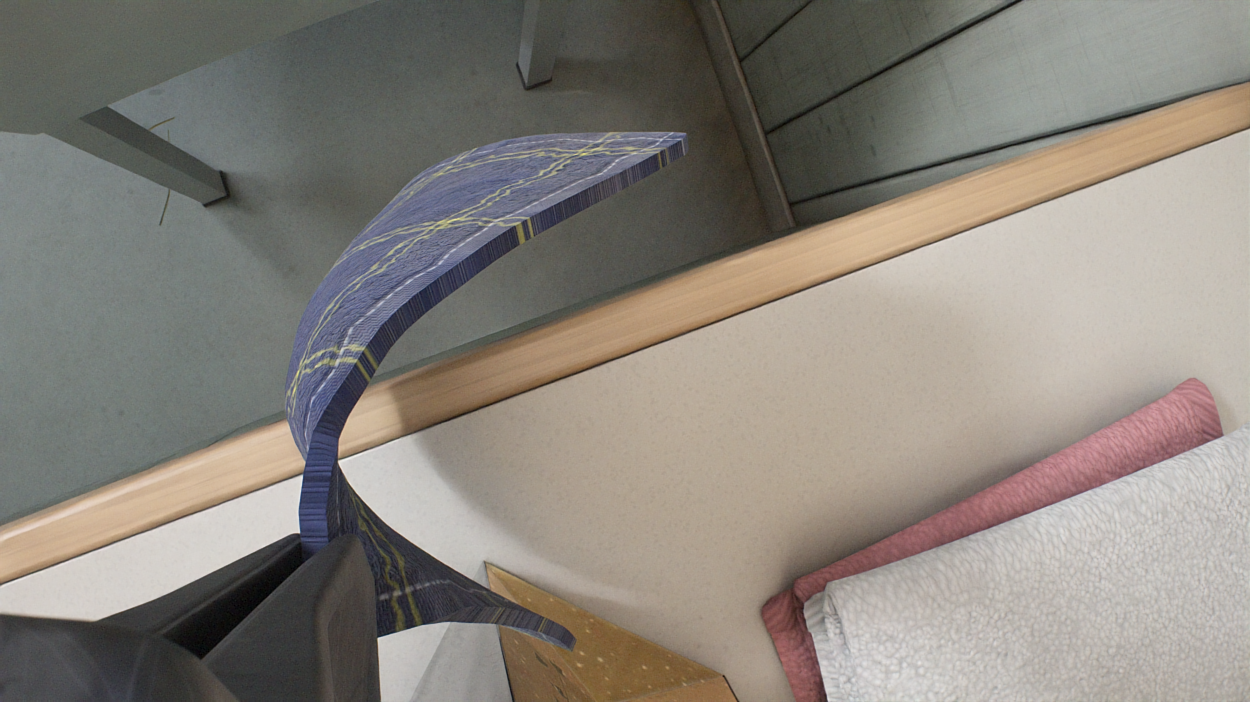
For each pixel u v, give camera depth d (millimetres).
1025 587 351
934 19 734
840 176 1039
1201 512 360
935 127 800
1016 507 390
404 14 1244
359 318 177
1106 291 427
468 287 1278
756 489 411
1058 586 353
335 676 123
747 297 404
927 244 417
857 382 413
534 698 285
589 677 367
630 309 399
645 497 405
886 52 833
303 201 1243
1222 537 363
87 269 1210
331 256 1252
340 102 1241
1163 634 362
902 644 347
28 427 1211
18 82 543
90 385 1220
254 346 1246
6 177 1186
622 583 406
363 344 166
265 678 87
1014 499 392
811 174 1119
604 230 1296
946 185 416
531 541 400
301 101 1234
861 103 922
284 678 87
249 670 89
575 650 377
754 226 1321
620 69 1285
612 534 404
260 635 99
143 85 684
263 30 675
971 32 692
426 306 181
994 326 420
